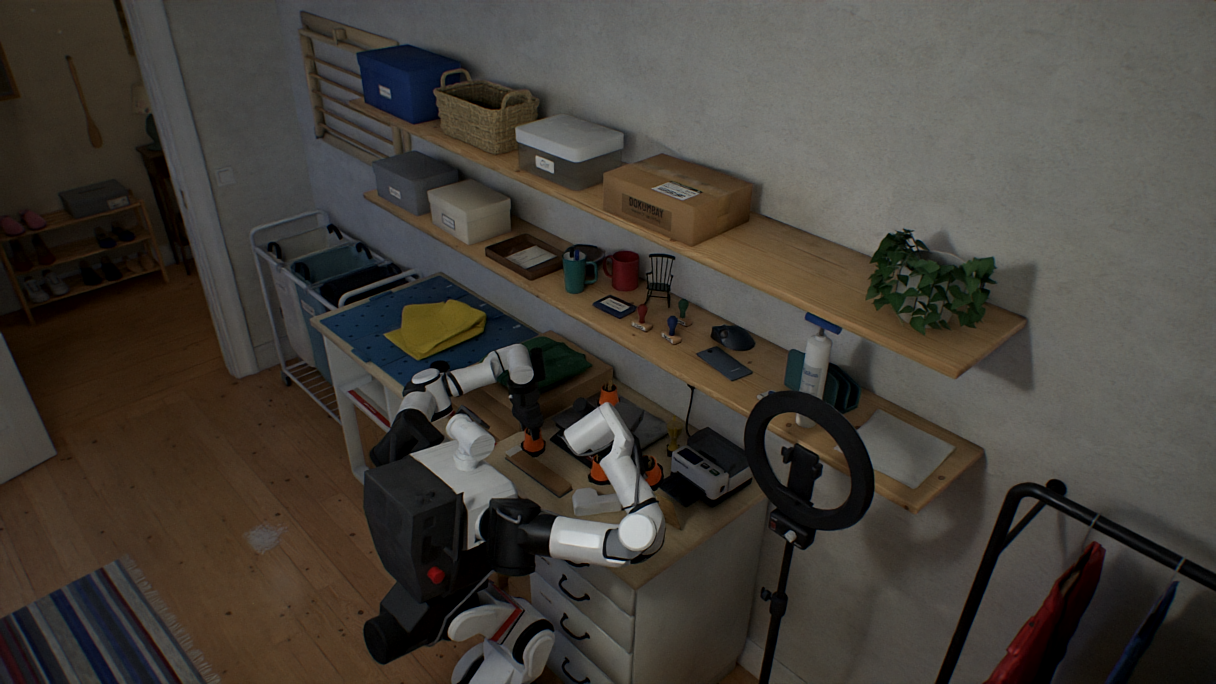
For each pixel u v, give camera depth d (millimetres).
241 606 3156
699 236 1968
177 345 4682
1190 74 1347
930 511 2099
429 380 2287
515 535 1782
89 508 3583
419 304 3255
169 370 4473
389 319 3185
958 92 1644
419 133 2657
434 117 2745
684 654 2572
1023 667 1460
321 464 3848
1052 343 1698
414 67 2653
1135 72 1405
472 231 2742
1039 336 1713
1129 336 1579
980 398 1871
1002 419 1850
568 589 2452
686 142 2235
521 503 1829
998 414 1852
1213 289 1442
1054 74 1501
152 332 4796
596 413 1826
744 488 2430
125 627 3060
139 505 3604
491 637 2223
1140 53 1388
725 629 2711
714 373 2149
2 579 3243
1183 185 1416
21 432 3696
